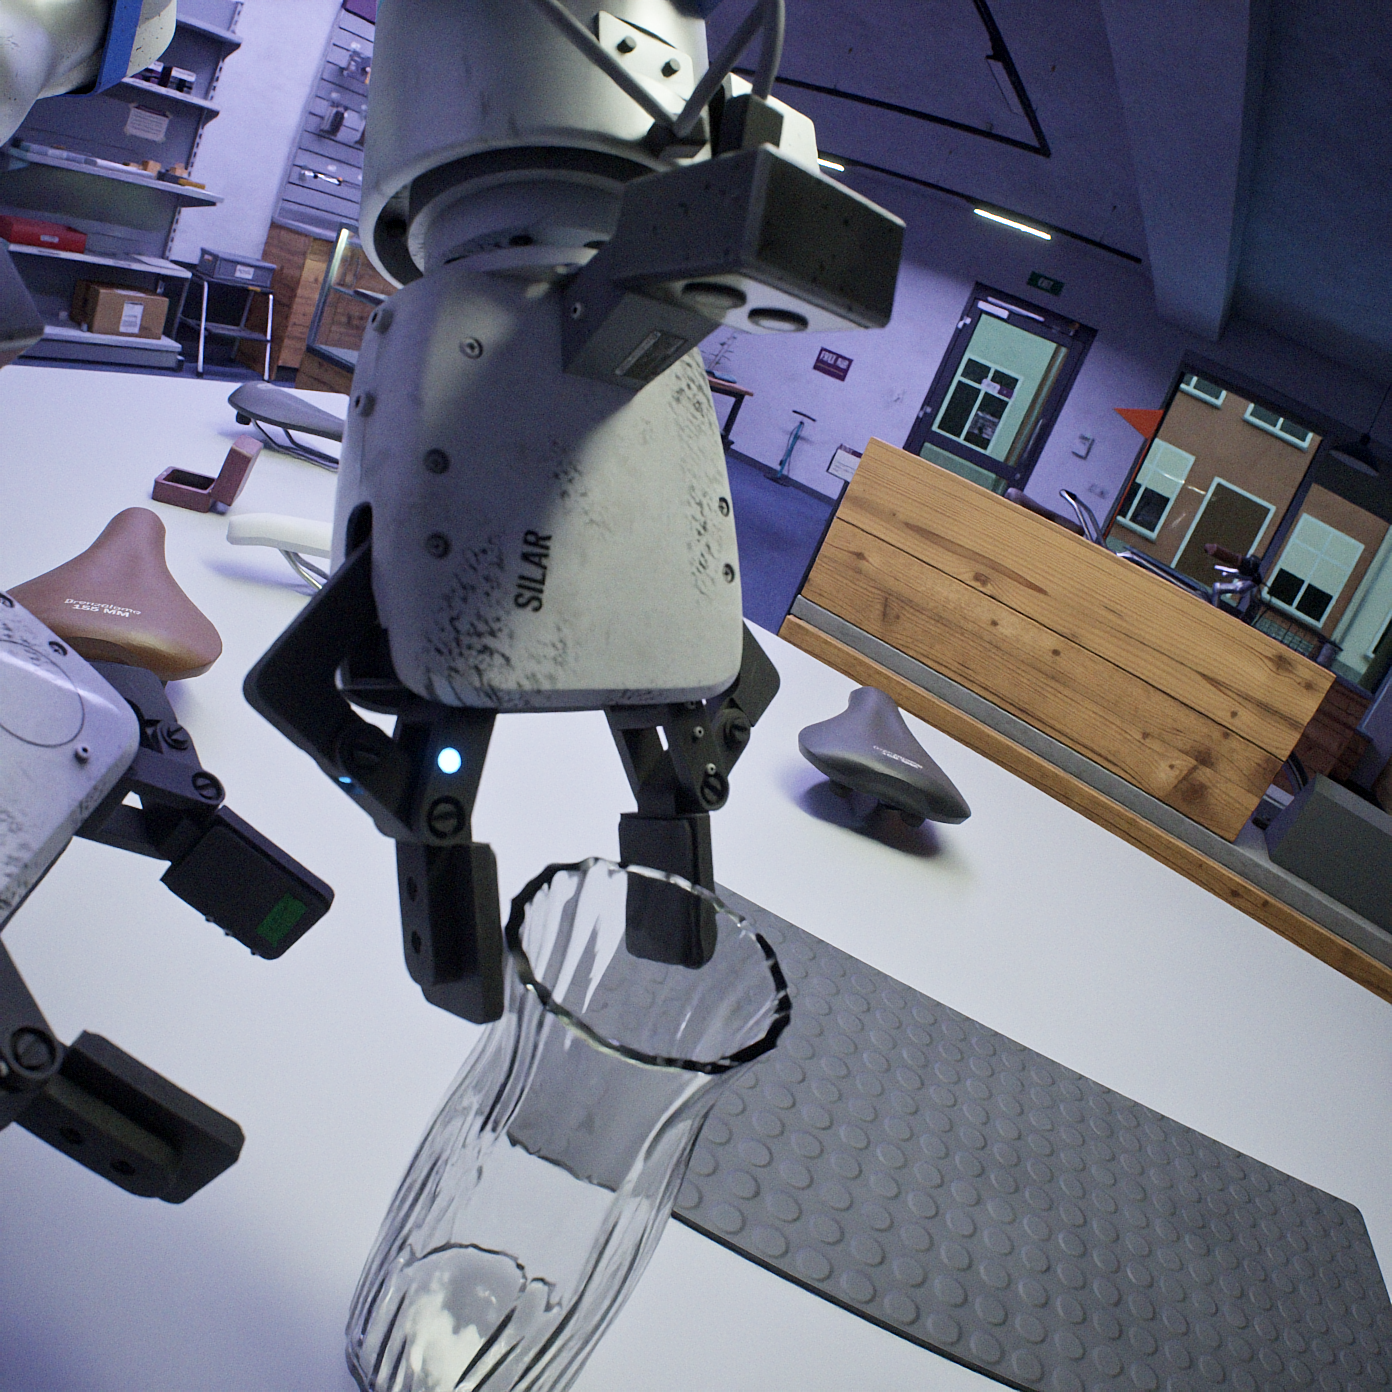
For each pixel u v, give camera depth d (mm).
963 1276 368
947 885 729
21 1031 138
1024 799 982
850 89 5126
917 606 1216
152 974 358
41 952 338
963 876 754
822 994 532
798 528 6287
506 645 190
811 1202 383
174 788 211
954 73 4154
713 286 160
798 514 6847
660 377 222
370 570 186
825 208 152
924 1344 330
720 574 234
